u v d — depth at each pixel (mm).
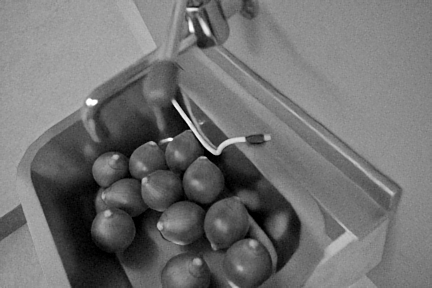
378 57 312
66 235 597
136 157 693
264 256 532
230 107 612
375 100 353
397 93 320
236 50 588
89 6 1290
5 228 1663
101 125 447
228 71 643
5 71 1272
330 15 332
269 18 432
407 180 392
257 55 528
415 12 252
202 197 636
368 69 333
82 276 548
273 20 427
